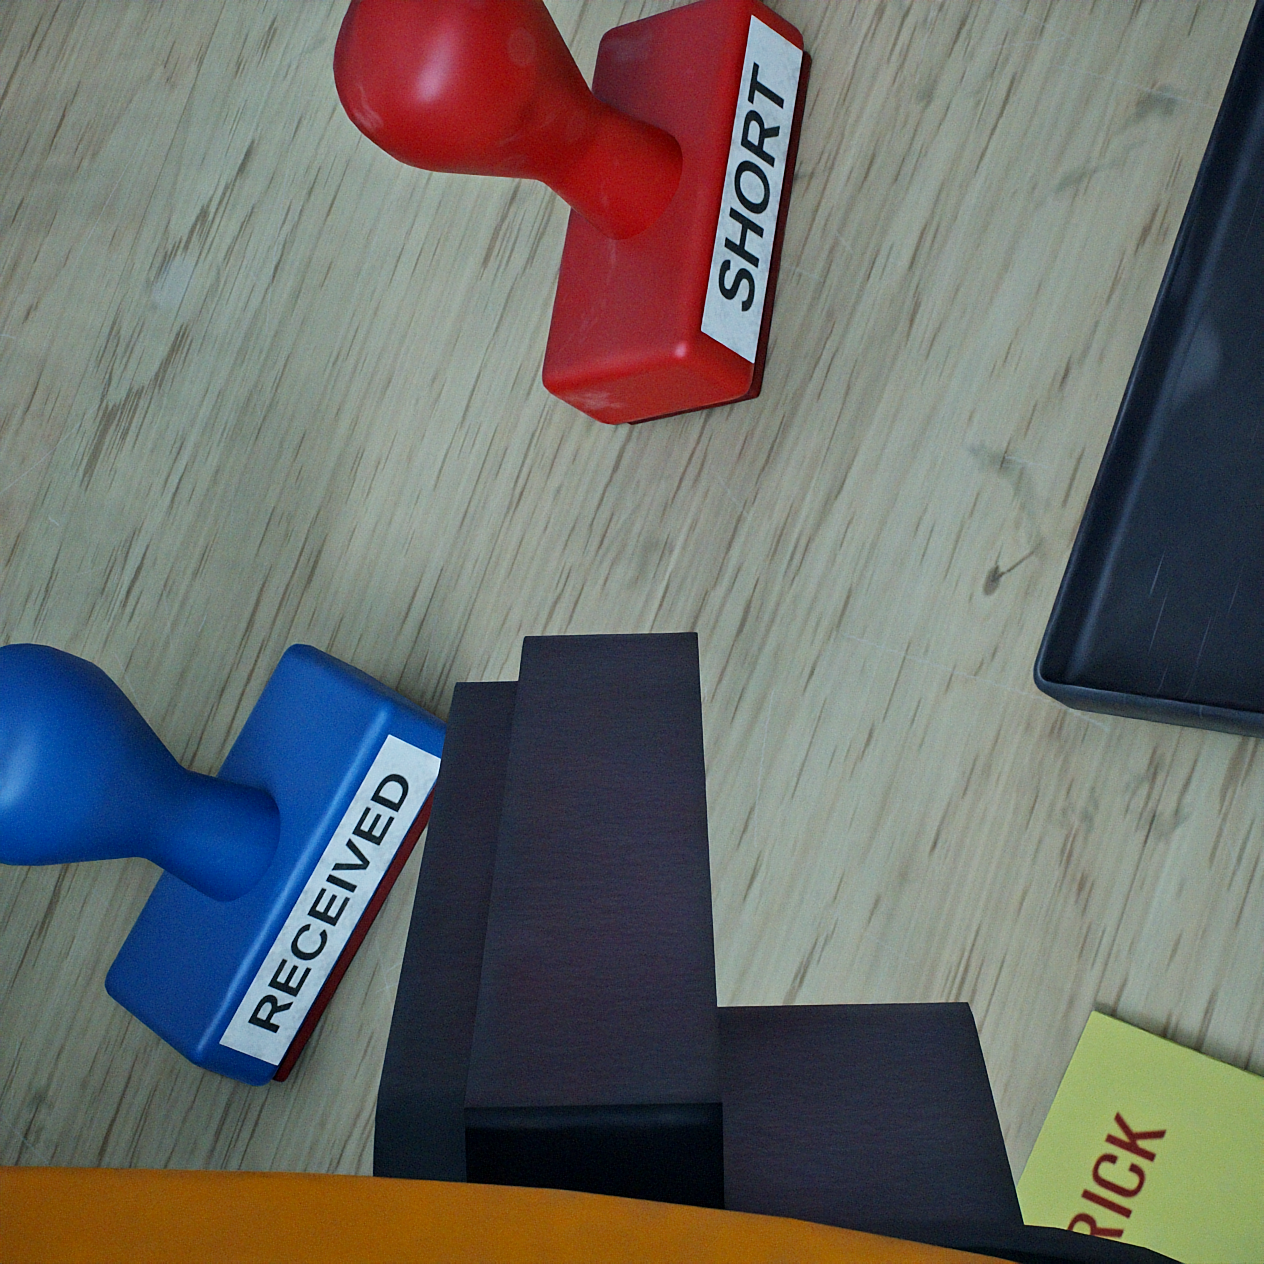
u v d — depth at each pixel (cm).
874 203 55.4
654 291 54.8
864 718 51.8
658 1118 7.3
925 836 50.3
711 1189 7.4
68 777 52.5
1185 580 48.5
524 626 57.2
